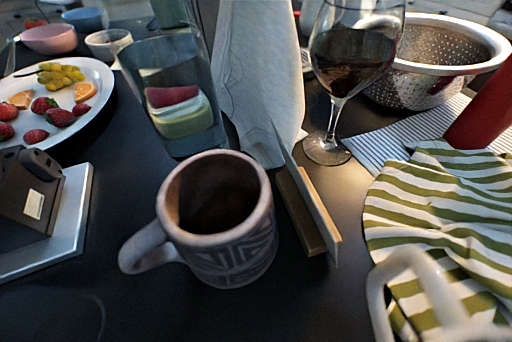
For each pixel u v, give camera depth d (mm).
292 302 213
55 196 276
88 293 223
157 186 309
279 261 239
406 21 442
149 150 356
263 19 221
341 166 324
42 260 233
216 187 248
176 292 222
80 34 705
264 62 249
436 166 299
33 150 253
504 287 188
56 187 284
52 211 262
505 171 279
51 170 269
